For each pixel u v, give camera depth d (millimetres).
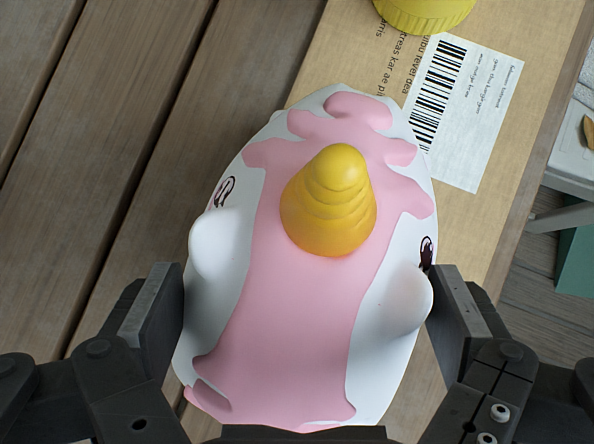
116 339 116
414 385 254
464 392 95
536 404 109
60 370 114
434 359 255
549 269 955
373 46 266
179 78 277
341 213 112
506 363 110
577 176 583
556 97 268
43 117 268
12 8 274
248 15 273
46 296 259
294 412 137
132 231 262
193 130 267
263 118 268
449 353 132
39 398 107
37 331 258
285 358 131
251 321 131
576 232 906
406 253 143
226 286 140
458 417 90
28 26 273
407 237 145
